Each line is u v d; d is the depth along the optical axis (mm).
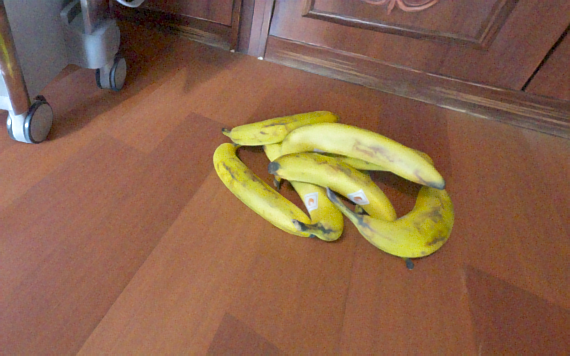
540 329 327
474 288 355
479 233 408
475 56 564
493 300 346
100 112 632
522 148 534
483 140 550
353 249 391
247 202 426
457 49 573
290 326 325
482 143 544
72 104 655
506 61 545
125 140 563
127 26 998
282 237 405
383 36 629
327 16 664
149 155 532
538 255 387
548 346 316
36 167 511
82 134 577
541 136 558
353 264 376
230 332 321
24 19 472
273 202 408
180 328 324
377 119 601
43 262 383
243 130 497
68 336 320
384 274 366
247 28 800
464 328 325
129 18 1003
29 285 361
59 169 508
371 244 396
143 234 412
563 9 487
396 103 642
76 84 719
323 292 351
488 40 542
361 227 369
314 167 394
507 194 458
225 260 382
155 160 522
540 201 449
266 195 416
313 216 390
